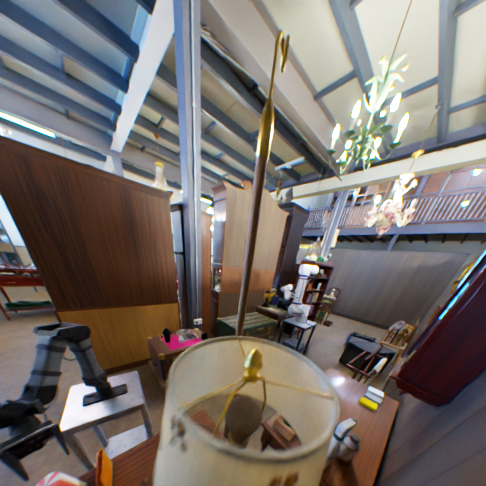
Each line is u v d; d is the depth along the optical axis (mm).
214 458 122
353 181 2937
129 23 1561
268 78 1596
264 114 322
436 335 538
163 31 1411
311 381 242
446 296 2647
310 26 1434
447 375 538
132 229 1552
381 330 5036
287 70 1706
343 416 879
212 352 286
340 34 1369
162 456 183
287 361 279
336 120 2294
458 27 1337
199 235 1825
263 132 333
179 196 5718
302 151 2874
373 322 5349
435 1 1228
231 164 3685
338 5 1224
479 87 1716
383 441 772
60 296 1448
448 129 2220
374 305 5225
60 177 1177
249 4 1329
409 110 2036
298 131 2155
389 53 1543
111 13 1508
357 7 1300
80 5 1443
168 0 1232
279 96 1753
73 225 1314
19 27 1591
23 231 1180
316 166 3225
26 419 488
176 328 2331
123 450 1019
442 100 1763
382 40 1464
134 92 2002
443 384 549
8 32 1751
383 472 656
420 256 4254
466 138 2151
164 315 2132
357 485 599
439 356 543
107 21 1551
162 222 1675
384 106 1978
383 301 5033
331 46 1545
